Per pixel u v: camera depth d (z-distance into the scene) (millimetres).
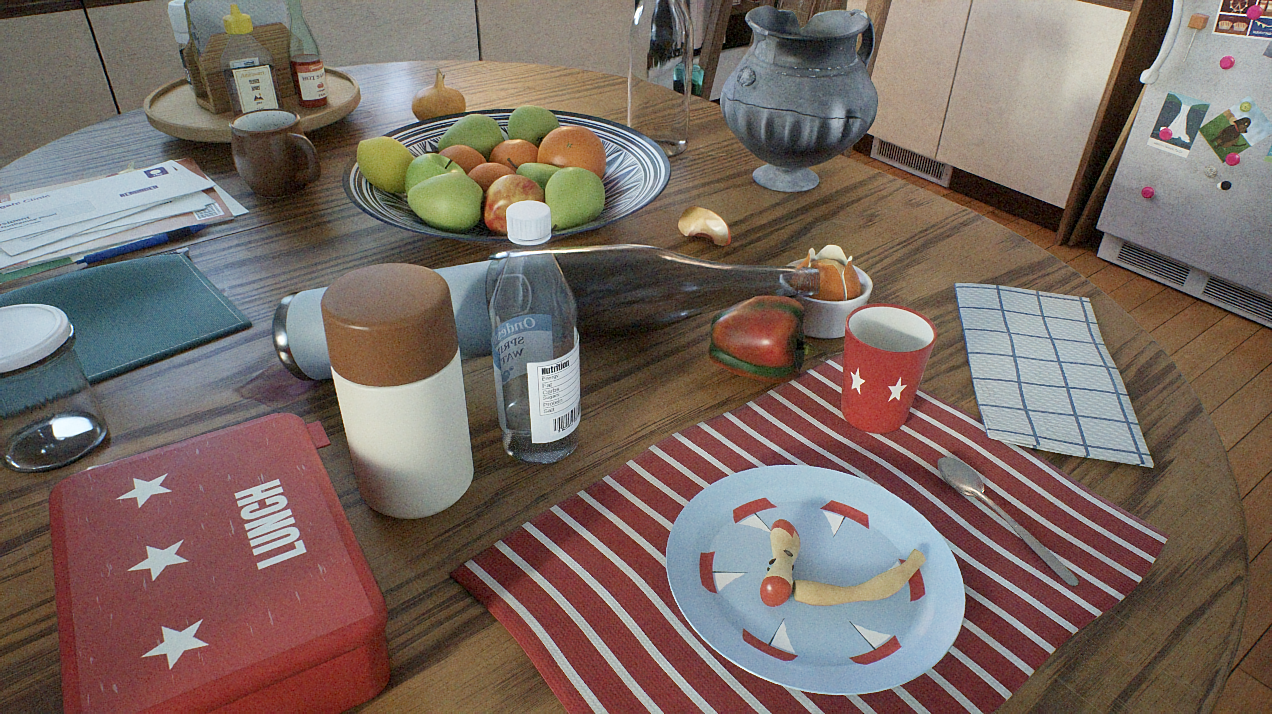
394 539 635
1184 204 2297
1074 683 547
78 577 511
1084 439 730
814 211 1093
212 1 1187
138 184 1092
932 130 2850
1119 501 680
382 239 1013
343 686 505
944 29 2693
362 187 984
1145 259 2515
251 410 754
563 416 678
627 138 1114
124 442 717
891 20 2829
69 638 477
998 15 2542
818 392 782
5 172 1145
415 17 2616
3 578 600
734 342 764
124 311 871
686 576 587
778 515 647
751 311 767
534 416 668
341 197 1101
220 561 522
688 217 1026
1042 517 661
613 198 1033
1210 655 566
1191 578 618
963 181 2911
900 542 623
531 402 660
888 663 535
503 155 1051
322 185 1129
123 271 899
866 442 730
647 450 714
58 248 968
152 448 712
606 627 572
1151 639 575
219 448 604
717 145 1266
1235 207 2204
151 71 2250
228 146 1229
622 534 639
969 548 635
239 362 811
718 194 1129
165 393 771
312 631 483
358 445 613
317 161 1054
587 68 3082
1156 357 843
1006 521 651
